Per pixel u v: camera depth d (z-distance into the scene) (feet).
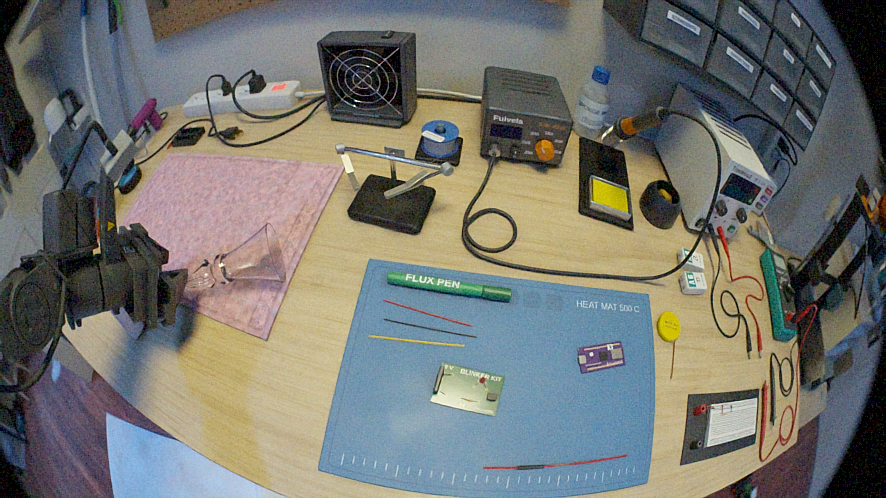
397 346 1.074
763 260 1.181
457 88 1.888
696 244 0.917
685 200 1.336
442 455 0.879
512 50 1.604
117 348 0.990
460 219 1.362
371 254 1.275
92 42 1.311
